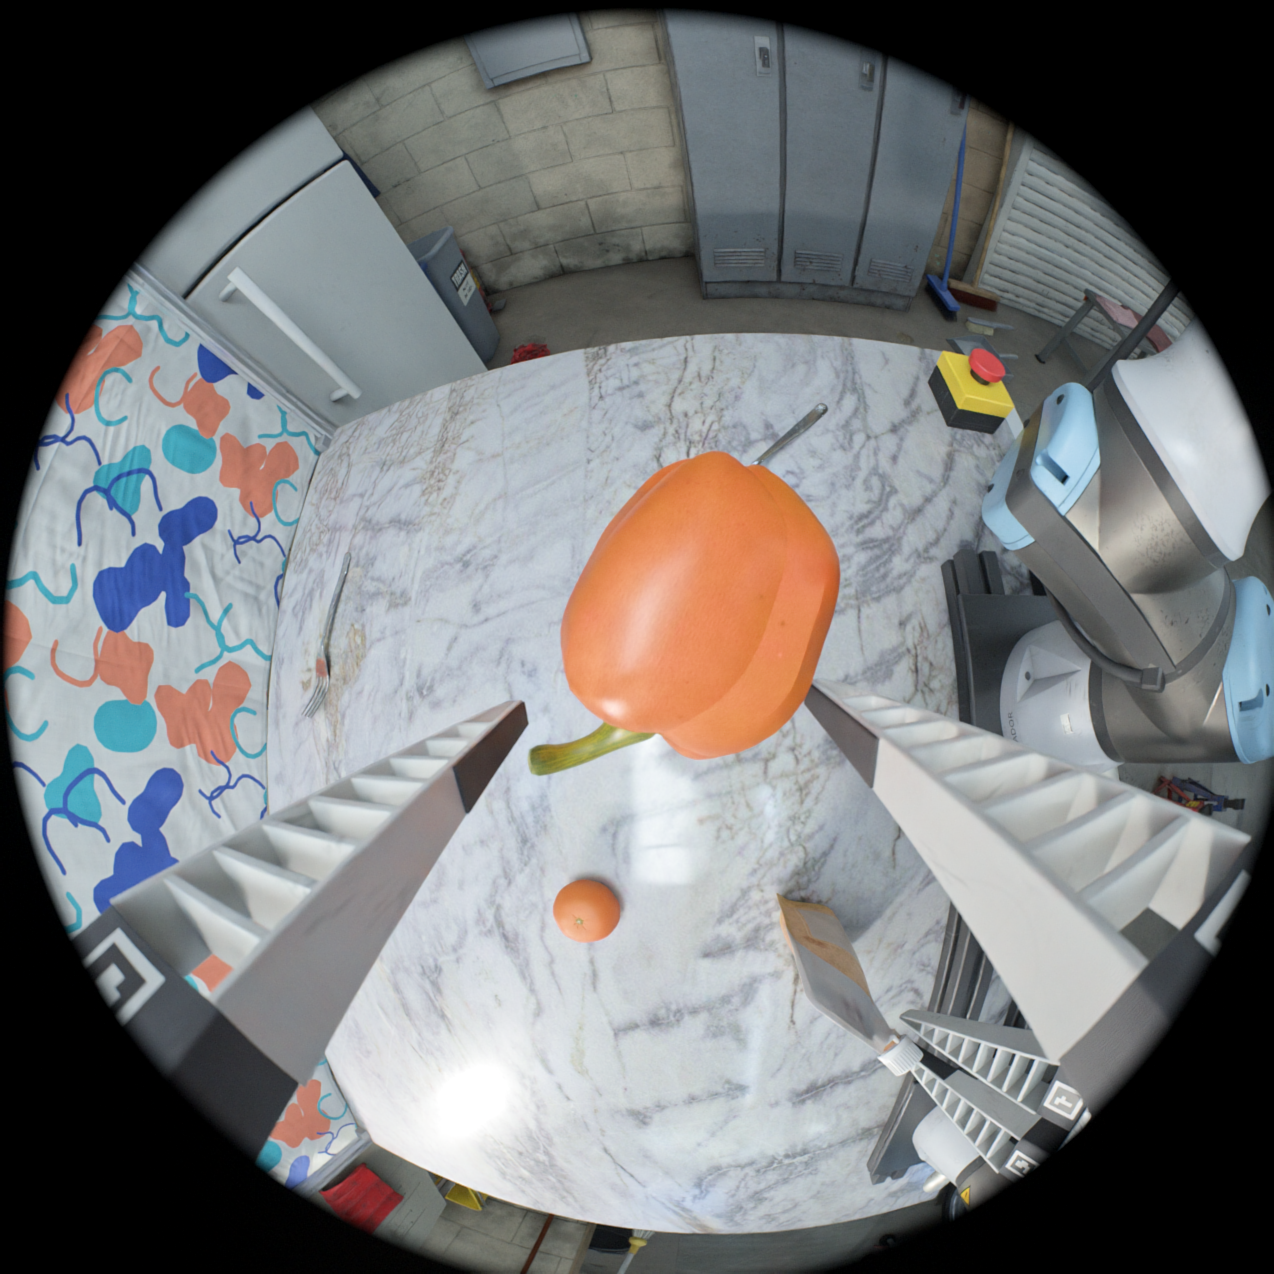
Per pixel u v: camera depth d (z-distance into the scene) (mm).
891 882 274
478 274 1404
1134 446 63
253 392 321
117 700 183
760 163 664
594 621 92
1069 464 91
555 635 353
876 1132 202
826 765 302
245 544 367
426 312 711
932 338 1145
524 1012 295
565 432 392
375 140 508
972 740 65
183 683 276
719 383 377
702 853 304
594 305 1397
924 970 249
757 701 97
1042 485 103
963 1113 81
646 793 319
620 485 370
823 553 97
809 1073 243
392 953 323
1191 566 58
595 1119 257
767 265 1098
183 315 155
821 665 316
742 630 92
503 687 352
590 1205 214
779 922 283
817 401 358
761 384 370
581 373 407
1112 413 68
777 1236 502
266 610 405
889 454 337
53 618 103
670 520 91
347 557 410
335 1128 228
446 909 324
